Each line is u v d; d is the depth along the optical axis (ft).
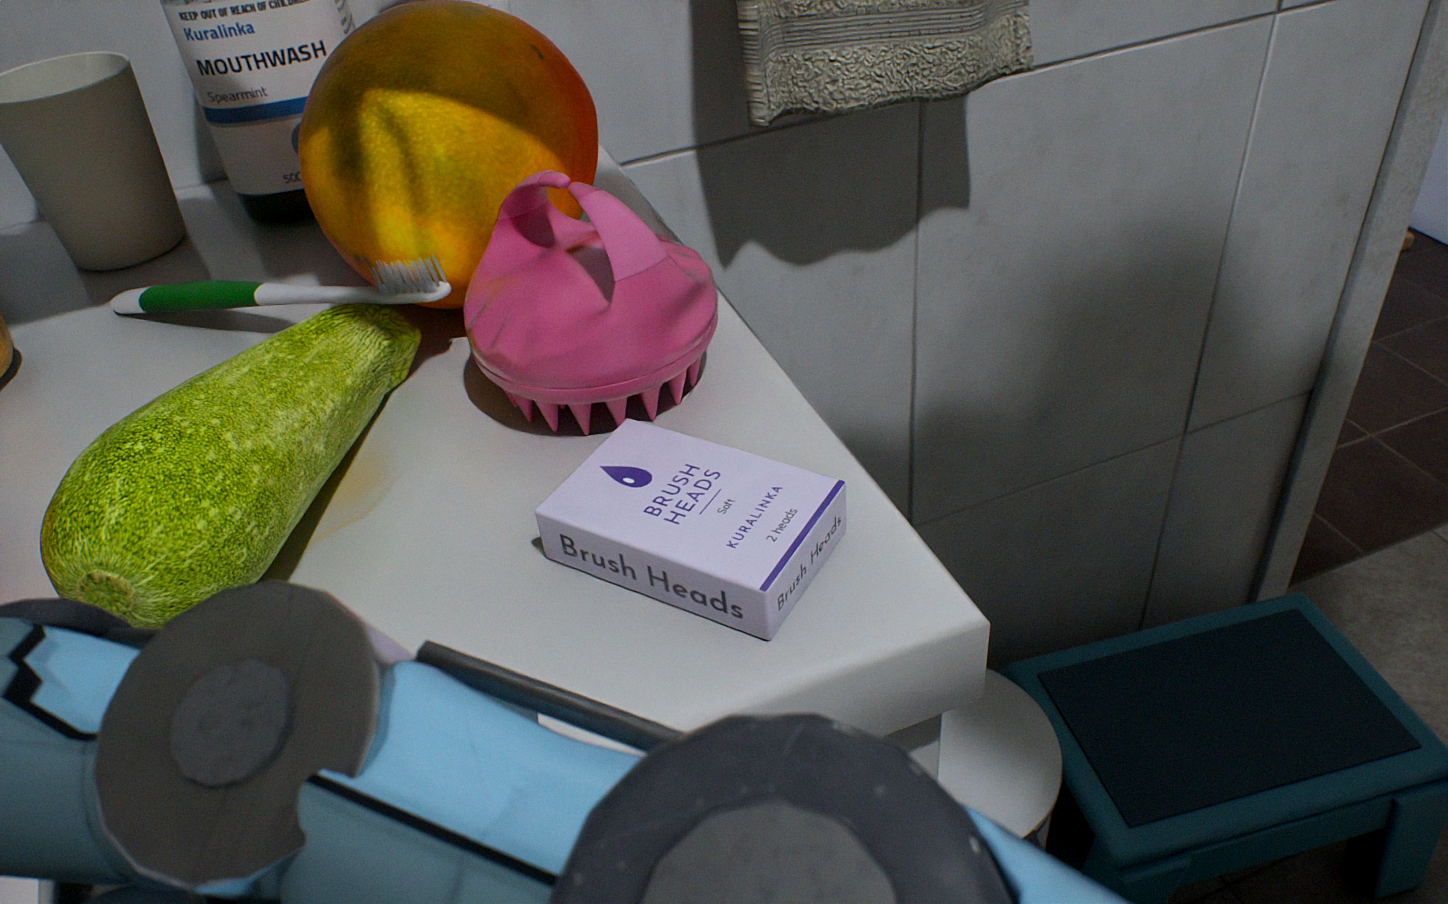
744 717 0.187
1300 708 3.330
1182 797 3.126
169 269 1.665
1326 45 2.743
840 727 0.183
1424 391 5.584
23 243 1.792
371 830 0.192
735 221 2.403
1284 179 2.957
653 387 1.186
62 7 1.727
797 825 0.173
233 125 1.624
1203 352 3.243
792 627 0.976
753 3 1.824
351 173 1.279
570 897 0.175
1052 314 2.921
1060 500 3.390
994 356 2.930
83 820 0.216
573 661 0.966
